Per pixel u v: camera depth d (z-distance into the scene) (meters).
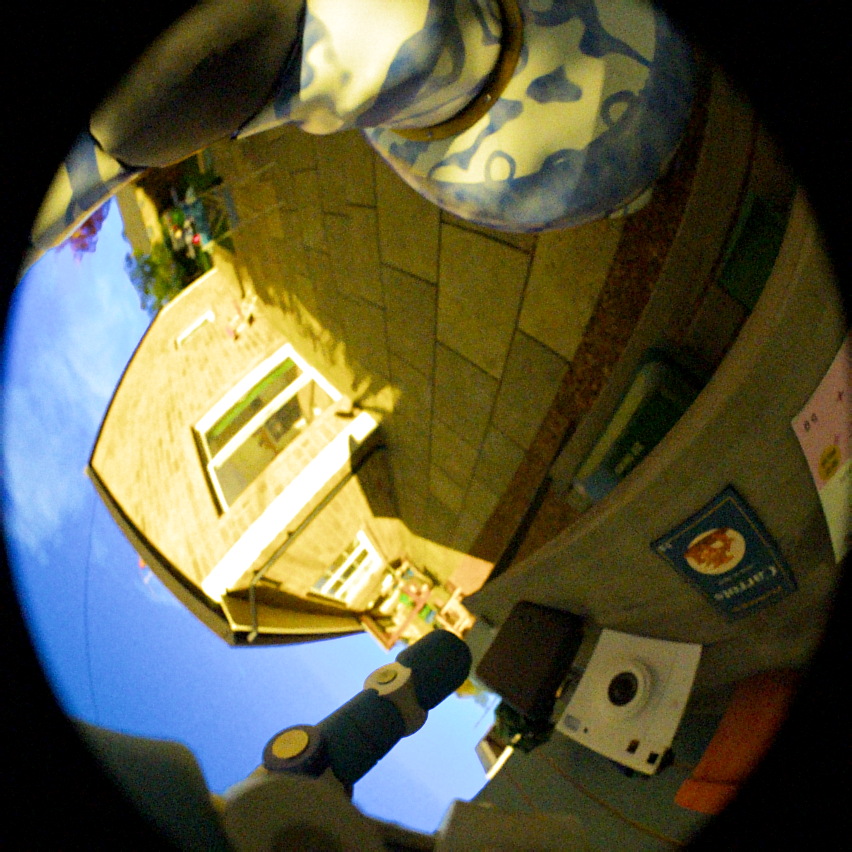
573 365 0.961
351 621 5.917
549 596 0.276
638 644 0.170
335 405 3.048
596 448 0.638
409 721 0.051
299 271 2.155
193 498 2.305
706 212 0.188
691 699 0.141
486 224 0.179
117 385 3.320
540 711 0.197
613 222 0.536
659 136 0.051
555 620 0.267
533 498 0.928
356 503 3.337
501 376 1.290
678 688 0.099
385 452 3.303
